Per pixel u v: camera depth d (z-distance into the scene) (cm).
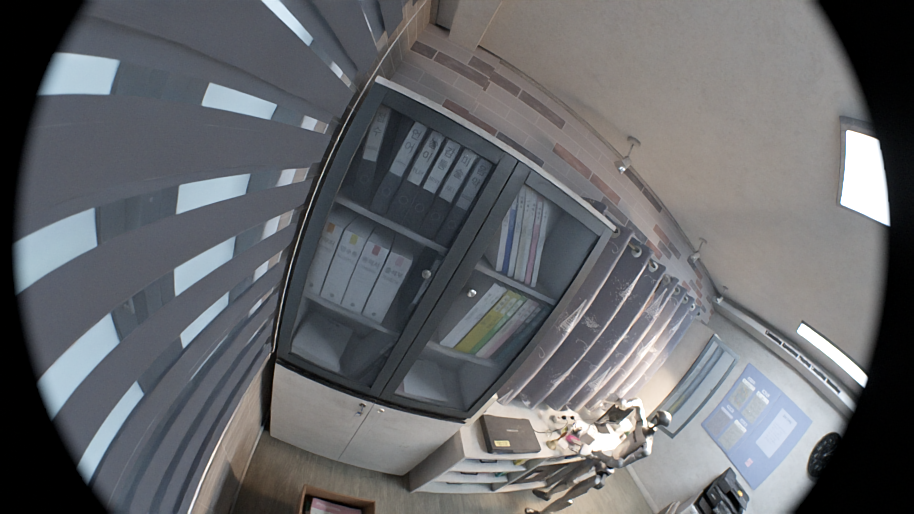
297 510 45.3
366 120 58.3
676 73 38.9
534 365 127.6
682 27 24.8
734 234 75.1
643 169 105.1
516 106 100.2
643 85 53.8
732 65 21.1
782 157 22.8
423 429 97.1
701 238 113.5
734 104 29.2
